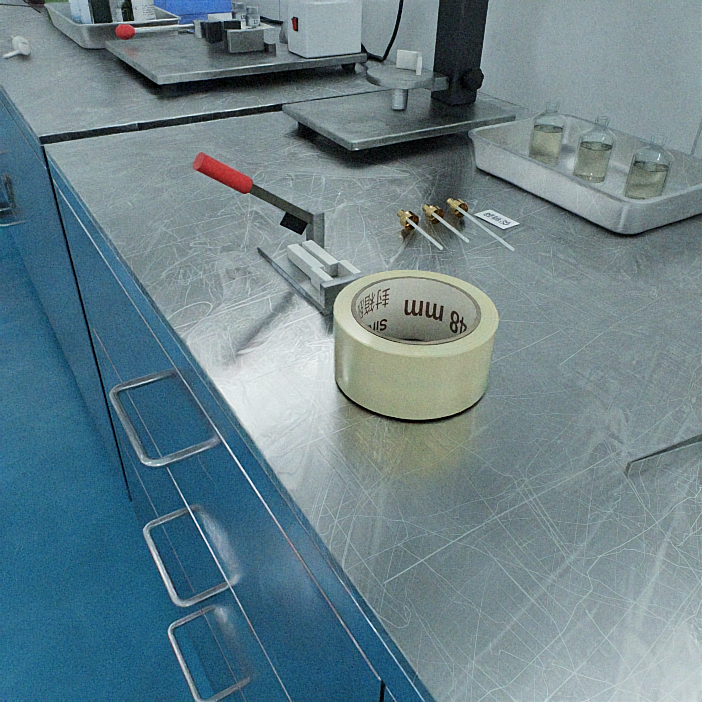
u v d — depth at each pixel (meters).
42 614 1.145
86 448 1.481
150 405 0.674
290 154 0.794
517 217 0.656
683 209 0.640
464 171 0.760
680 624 0.294
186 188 0.699
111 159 0.766
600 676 0.273
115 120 0.891
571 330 0.489
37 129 0.851
